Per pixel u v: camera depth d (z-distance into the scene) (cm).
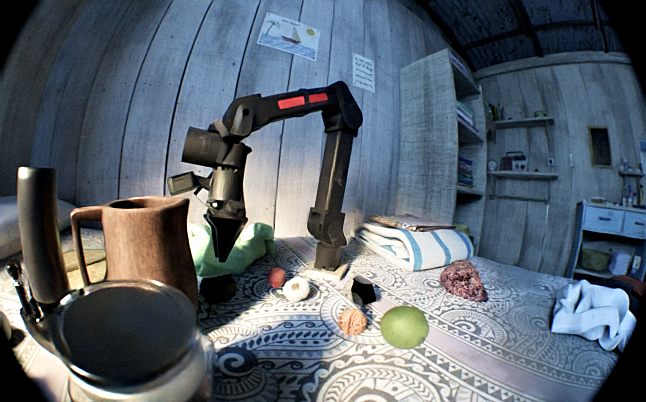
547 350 11.3
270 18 76.7
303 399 14.1
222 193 30.9
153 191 63.8
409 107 111.2
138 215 14.9
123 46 47.2
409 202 110.9
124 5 39.7
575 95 71.8
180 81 64.0
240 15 70.5
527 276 38.6
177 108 65.4
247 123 32.3
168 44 58.1
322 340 24.4
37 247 6.1
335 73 95.7
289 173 89.2
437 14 137.2
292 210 91.1
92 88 43.7
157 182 64.4
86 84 41.5
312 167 94.0
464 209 121.2
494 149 171.4
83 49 34.7
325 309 32.7
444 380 15.0
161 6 50.9
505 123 145.4
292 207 91.0
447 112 88.2
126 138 56.2
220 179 31.1
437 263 51.4
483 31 128.2
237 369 17.0
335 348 22.8
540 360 10.4
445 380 14.9
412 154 110.0
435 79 92.7
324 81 93.3
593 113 56.0
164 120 63.3
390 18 113.7
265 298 34.5
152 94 59.2
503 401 8.1
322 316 30.6
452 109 85.4
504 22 100.1
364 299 31.5
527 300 26.6
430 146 98.9
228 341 21.4
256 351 20.7
